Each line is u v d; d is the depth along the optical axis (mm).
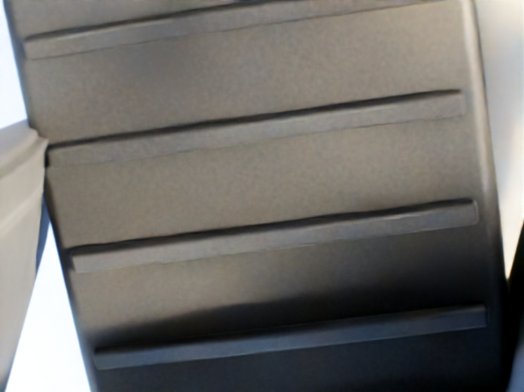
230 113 98
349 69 96
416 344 103
